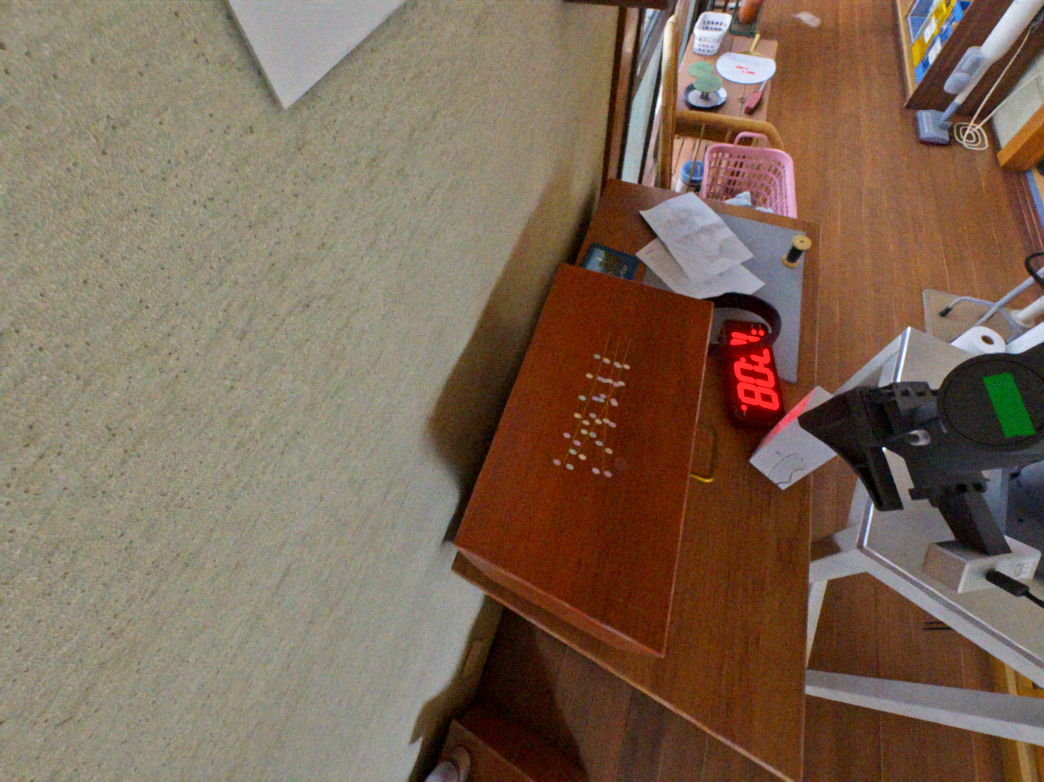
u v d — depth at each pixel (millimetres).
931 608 469
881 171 2044
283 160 185
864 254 1797
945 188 1939
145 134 136
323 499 277
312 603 297
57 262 125
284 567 258
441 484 479
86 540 151
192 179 153
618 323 413
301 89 179
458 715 993
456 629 740
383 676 465
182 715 213
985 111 2137
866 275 1740
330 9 182
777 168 1260
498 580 433
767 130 1278
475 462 583
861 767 1010
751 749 400
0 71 105
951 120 2178
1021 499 467
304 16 172
